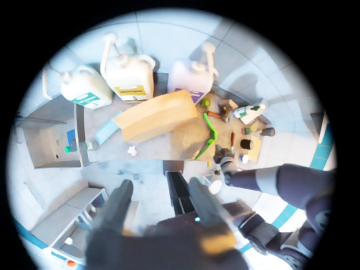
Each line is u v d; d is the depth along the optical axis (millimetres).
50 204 442
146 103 199
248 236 170
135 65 125
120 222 64
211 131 463
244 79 173
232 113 416
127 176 1439
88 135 358
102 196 1334
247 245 563
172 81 191
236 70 146
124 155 459
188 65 141
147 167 1428
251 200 707
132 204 1578
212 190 1277
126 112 195
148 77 177
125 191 83
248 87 208
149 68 157
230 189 1117
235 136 500
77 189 1033
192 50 113
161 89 332
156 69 220
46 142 386
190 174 1601
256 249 121
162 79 283
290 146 279
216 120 441
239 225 225
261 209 548
